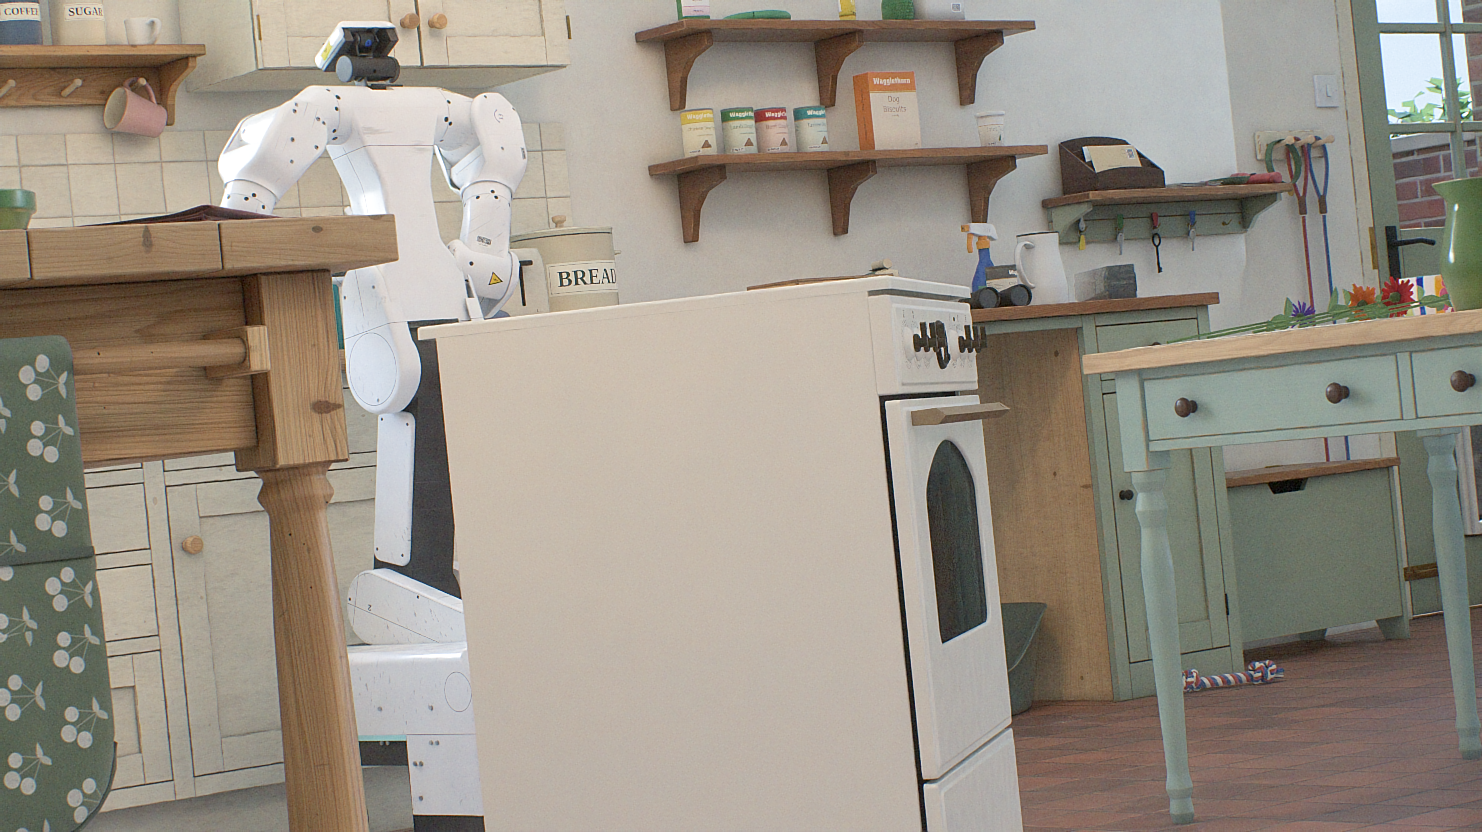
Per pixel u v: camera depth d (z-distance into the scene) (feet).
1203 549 23.999
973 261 25.294
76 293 8.756
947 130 25.219
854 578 12.524
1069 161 25.751
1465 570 17.836
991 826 13.509
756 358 12.602
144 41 20.514
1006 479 24.212
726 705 12.651
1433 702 21.077
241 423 9.044
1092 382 23.404
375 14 20.858
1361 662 24.544
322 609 9.093
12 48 19.724
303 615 9.075
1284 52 27.703
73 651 8.333
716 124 23.800
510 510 12.846
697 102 23.705
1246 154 27.318
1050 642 23.960
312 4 20.569
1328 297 27.836
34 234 8.418
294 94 21.591
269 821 19.136
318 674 9.073
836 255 24.430
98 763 8.353
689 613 12.680
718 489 12.645
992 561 14.225
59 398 8.395
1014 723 22.522
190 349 8.686
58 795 8.276
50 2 20.220
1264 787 17.532
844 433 12.524
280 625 9.103
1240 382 15.806
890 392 12.480
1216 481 24.134
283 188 17.548
